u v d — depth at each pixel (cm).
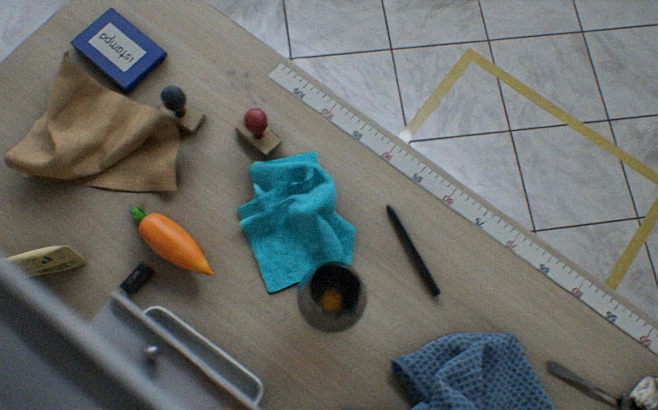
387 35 182.1
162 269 71.0
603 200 169.6
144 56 77.5
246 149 76.2
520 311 71.9
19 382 18.8
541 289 72.8
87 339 18.7
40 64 78.2
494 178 169.8
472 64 180.6
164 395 19.5
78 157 71.3
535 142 173.9
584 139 175.1
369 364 69.0
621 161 173.7
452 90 177.6
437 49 181.5
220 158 75.6
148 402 18.2
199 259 68.0
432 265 73.0
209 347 68.1
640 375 70.3
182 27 81.0
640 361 70.8
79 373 19.0
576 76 181.4
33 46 78.9
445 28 184.0
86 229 71.9
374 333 70.1
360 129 77.8
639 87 181.5
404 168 76.5
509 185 169.4
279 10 182.6
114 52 77.4
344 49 179.7
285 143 76.7
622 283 162.5
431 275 72.6
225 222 73.1
